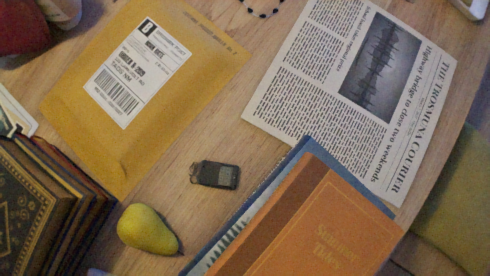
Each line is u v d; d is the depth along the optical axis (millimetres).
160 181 517
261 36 548
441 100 531
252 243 322
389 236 323
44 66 540
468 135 763
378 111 527
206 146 525
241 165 521
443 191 742
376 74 535
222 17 551
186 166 520
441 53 542
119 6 554
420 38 545
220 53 521
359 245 322
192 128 528
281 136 520
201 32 532
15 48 485
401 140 521
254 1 556
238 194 516
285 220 325
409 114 527
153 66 511
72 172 458
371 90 531
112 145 497
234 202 514
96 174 514
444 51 543
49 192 342
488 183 715
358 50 539
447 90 533
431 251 789
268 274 318
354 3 551
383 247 321
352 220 325
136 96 505
